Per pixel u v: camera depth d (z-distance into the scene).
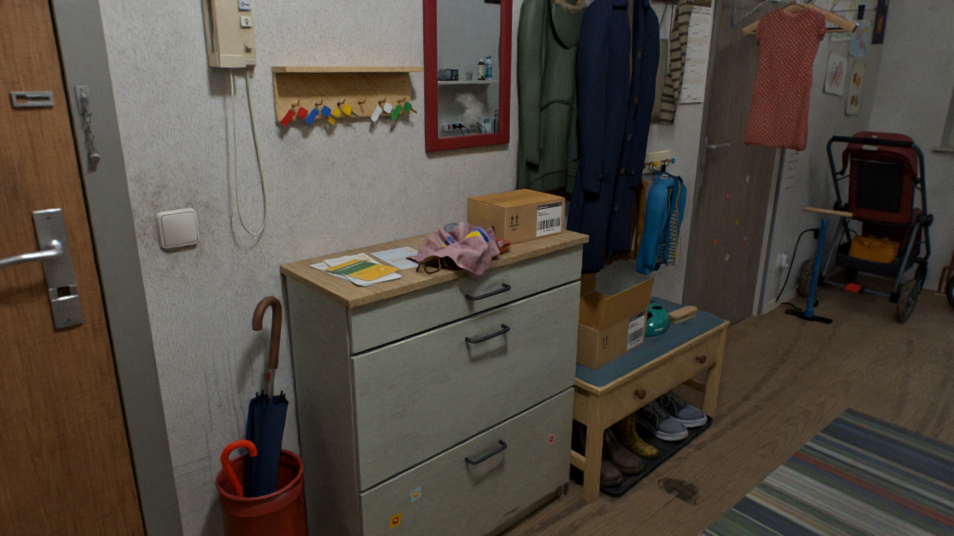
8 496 1.276
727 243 3.274
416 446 1.578
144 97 1.277
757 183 3.353
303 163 1.543
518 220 1.740
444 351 1.569
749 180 3.281
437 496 1.673
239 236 1.476
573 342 1.936
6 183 1.159
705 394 2.606
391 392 1.481
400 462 1.553
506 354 1.733
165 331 1.410
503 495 1.870
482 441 1.748
